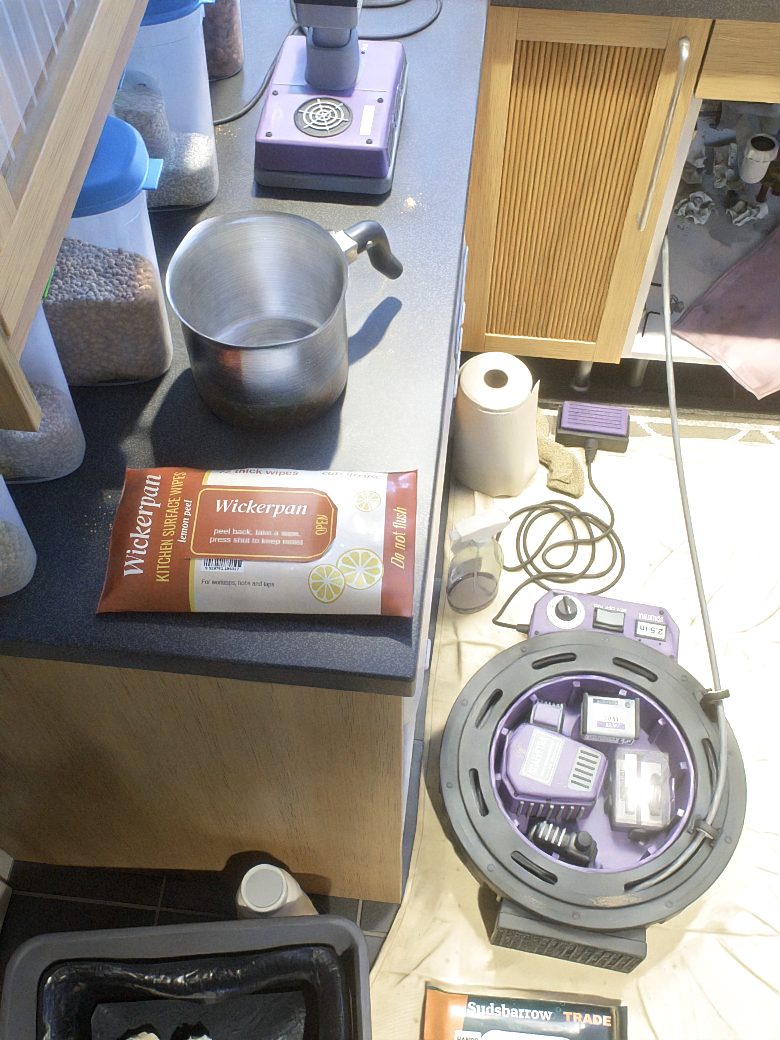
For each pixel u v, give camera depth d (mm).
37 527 977
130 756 1207
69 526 978
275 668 910
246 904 1408
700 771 1616
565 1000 1611
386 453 1015
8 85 660
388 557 923
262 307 1090
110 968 1402
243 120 1251
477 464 1983
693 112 1552
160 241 1155
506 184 1682
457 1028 1529
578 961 1630
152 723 1106
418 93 1272
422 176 1202
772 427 2134
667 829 1668
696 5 1382
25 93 656
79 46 644
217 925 1373
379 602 907
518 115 1571
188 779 1257
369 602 907
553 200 1698
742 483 2065
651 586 1950
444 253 1143
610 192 1670
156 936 1369
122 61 764
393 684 910
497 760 1733
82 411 1042
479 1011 1539
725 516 2021
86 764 1251
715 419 2146
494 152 1625
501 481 2004
